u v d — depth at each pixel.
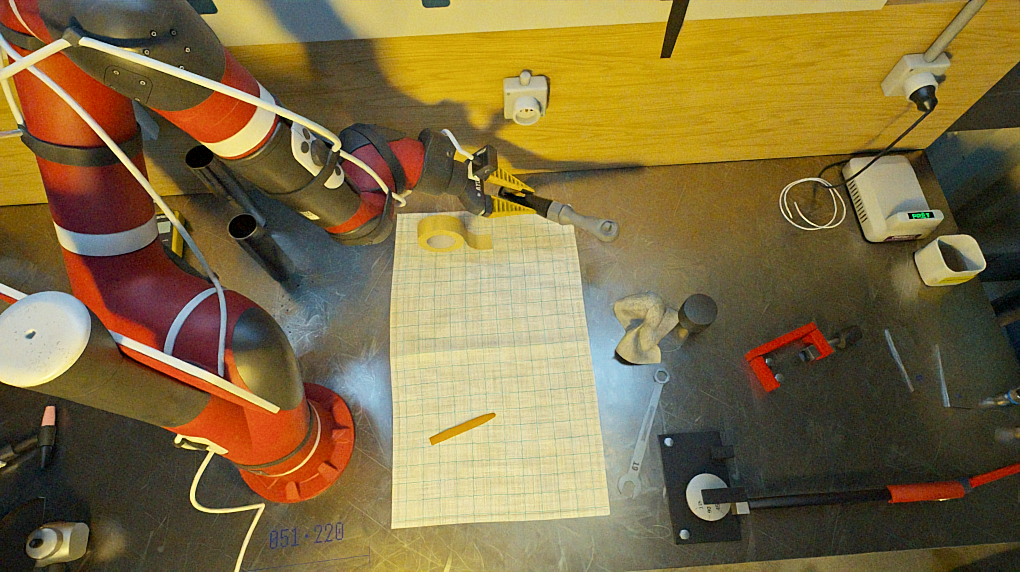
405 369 1.074
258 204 1.223
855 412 1.037
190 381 0.515
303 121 0.519
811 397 1.049
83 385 0.490
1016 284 2.106
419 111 1.041
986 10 0.912
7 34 0.545
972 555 1.751
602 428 1.030
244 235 1.024
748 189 1.227
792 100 1.082
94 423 1.041
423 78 0.967
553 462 1.006
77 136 0.616
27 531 0.888
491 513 0.973
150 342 0.711
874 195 1.158
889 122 1.165
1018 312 1.476
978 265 1.091
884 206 1.145
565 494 0.985
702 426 1.030
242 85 0.559
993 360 1.073
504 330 1.104
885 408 1.039
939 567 1.739
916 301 1.122
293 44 0.883
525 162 1.208
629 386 1.060
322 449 0.965
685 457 0.997
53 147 0.611
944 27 0.940
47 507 0.985
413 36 0.884
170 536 0.965
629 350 1.057
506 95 0.971
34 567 0.948
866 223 1.166
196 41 0.503
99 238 0.678
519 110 0.970
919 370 1.061
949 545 0.949
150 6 0.468
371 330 1.108
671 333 1.100
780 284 1.139
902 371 1.066
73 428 1.038
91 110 0.615
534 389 1.058
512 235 1.187
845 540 0.953
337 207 0.736
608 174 1.246
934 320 1.106
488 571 0.940
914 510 0.971
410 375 1.070
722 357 1.080
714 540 0.944
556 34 0.899
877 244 1.172
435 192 0.958
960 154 1.520
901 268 1.150
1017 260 1.936
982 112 1.178
